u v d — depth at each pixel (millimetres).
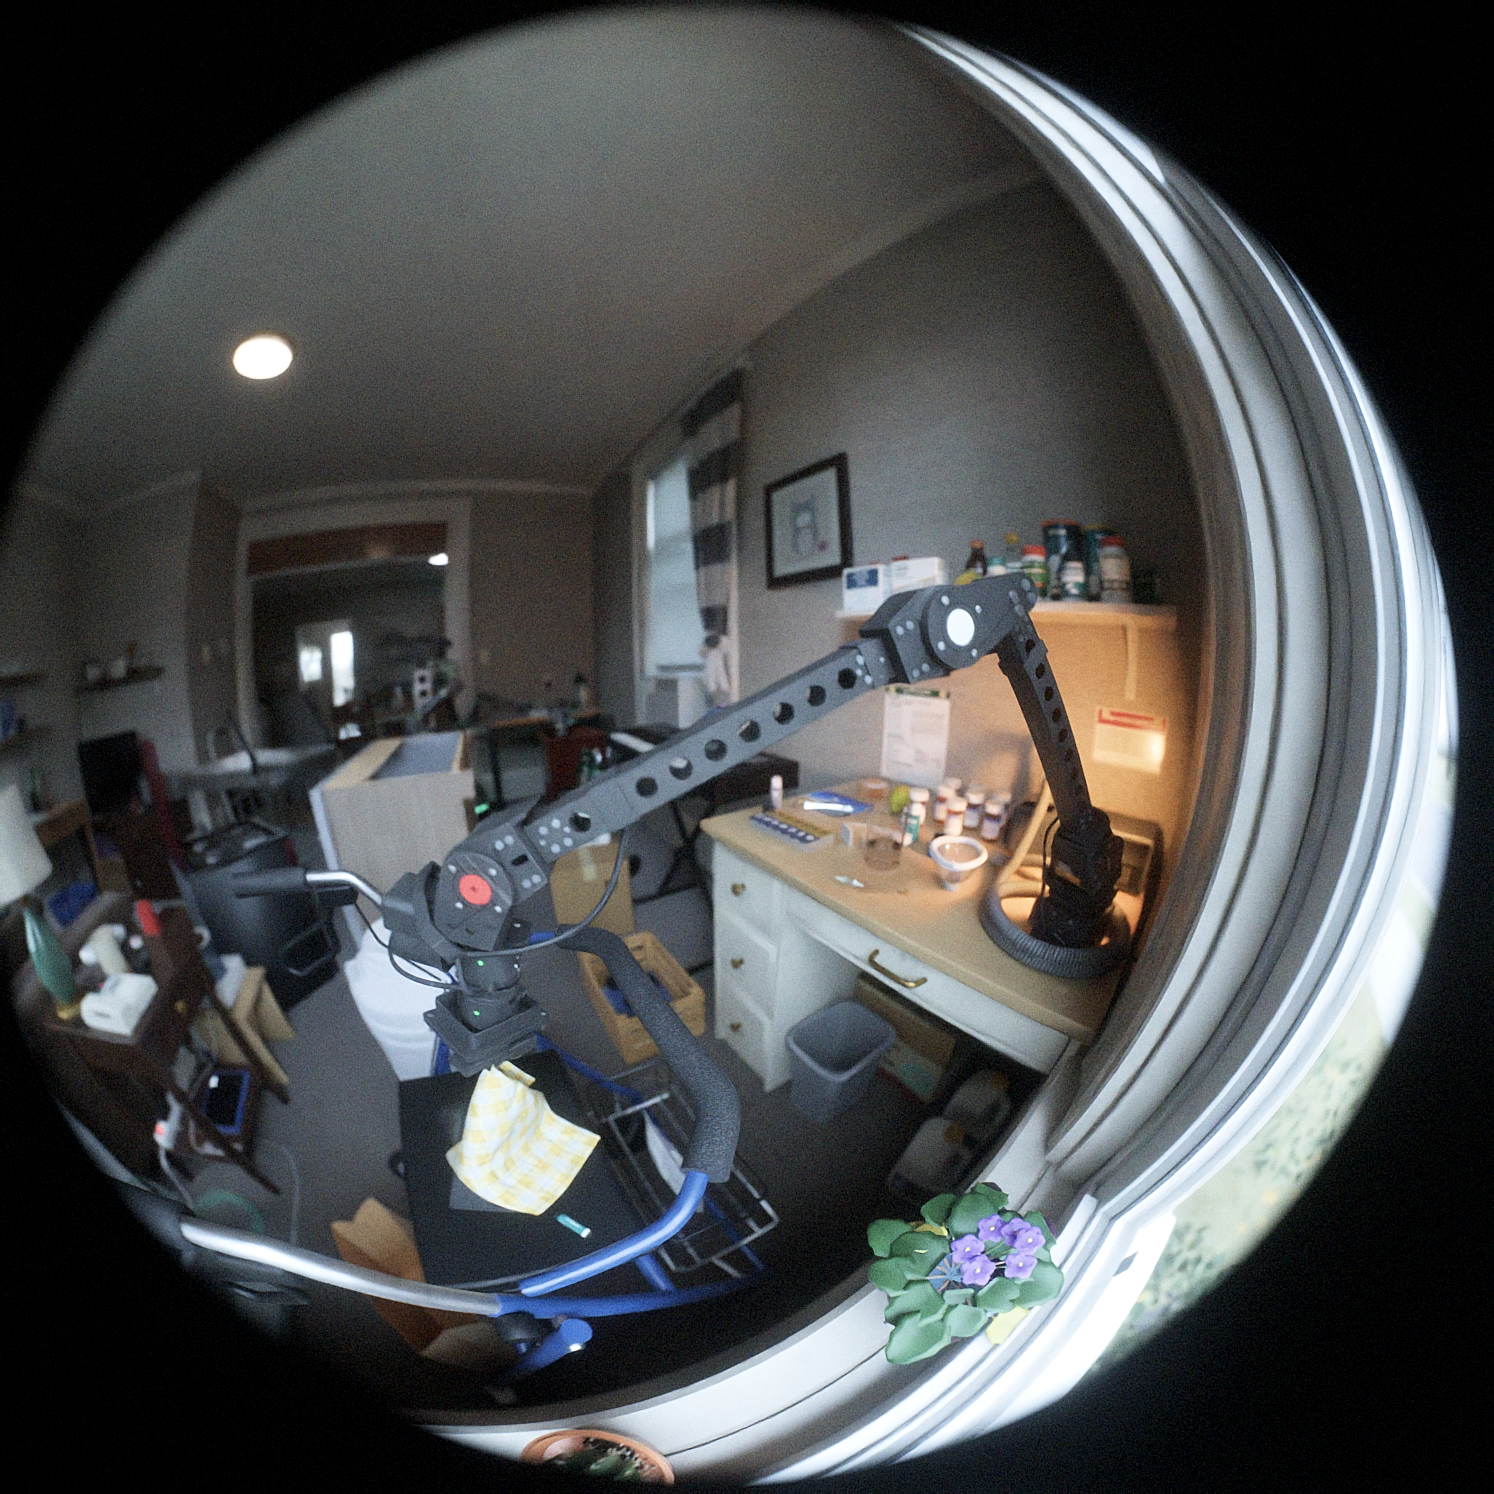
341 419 1441
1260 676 113
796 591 1490
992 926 491
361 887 418
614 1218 270
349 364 1051
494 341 1274
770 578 1564
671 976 1302
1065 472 647
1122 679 645
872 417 1057
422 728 2343
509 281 921
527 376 1615
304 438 1441
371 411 1491
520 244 741
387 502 2478
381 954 707
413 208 404
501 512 3016
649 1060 1057
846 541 1229
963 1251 102
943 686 1054
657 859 2413
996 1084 630
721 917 1023
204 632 1546
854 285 918
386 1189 459
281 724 2801
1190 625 490
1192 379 105
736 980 996
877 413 1037
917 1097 822
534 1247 215
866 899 637
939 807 908
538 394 1806
